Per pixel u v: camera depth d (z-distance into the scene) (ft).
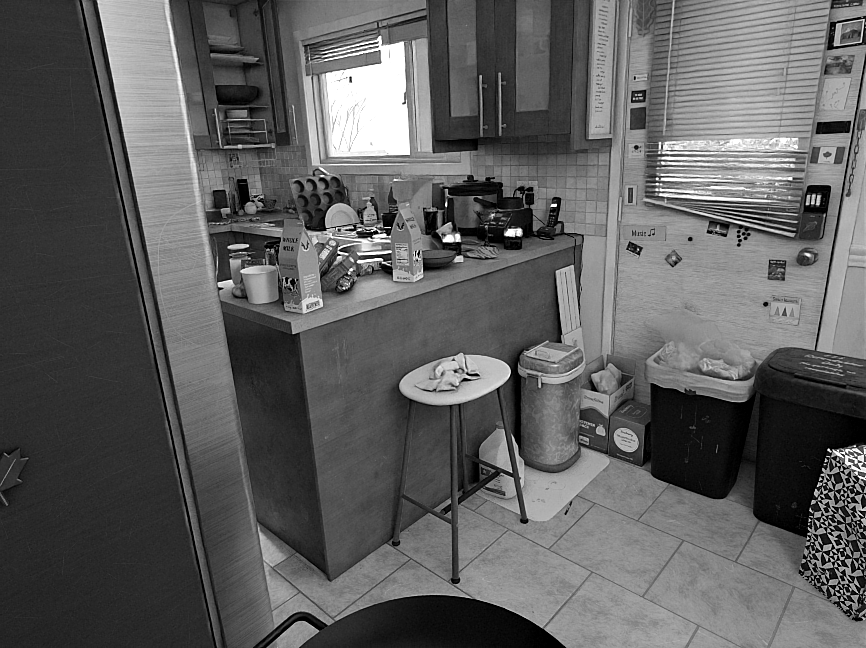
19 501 1.634
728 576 6.017
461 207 9.141
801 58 6.378
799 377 6.033
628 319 8.734
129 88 1.653
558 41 7.209
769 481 6.603
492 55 7.908
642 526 6.839
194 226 1.863
